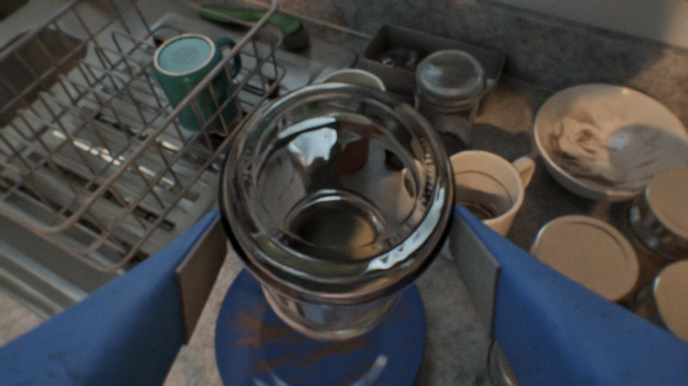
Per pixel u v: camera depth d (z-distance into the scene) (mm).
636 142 543
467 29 617
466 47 617
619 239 350
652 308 327
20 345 77
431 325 470
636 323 81
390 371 432
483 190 508
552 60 590
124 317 86
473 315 472
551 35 565
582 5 533
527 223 523
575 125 565
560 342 80
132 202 555
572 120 563
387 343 450
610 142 560
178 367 466
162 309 98
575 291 93
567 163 554
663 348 74
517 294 98
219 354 445
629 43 529
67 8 599
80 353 75
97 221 450
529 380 92
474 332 463
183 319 110
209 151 584
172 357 104
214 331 483
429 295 486
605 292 330
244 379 436
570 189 503
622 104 543
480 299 120
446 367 447
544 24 559
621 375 68
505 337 105
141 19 698
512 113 610
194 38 563
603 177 540
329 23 731
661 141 519
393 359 438
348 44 706
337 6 697
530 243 510
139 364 87
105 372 75
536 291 94
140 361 87
